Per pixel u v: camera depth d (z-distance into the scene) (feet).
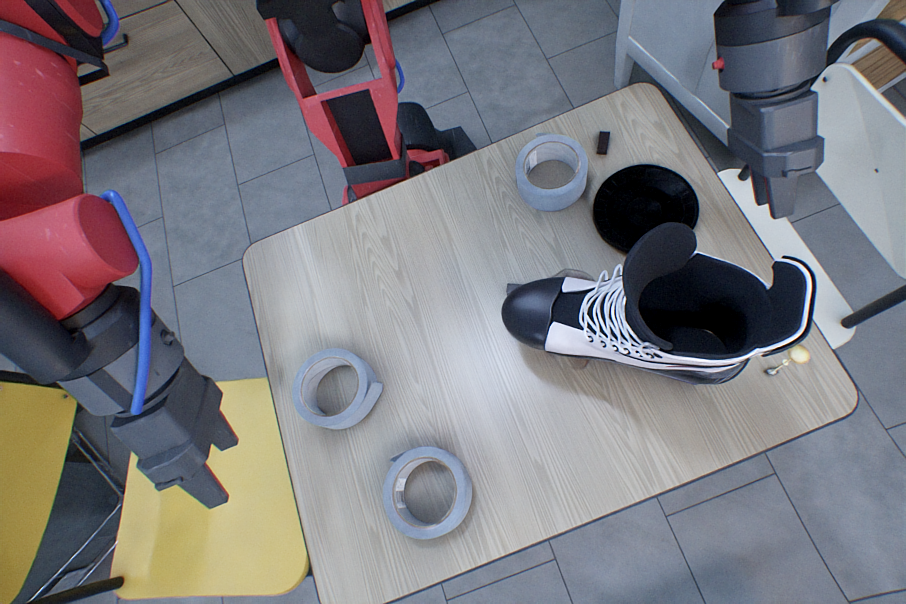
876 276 4.713
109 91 5.917
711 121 4.703
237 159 6.310
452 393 2.450
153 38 5.563
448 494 2.305
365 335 2.617
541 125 2.868
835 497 4.194
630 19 4.849
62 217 1.159
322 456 2.448
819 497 4.212
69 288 1.200
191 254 5.953
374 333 2.613
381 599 2.208
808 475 4.276
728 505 4.298
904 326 4.538
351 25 2.604
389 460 2.242
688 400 2.282
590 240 2.599
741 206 3.543
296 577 3.218
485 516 2.252
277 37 2.624
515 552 2.192
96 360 1.278
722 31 1.498
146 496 3.512
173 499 3.488
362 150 3.145
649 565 4.244
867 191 2.746
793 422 2.188
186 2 5.357
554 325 1.994
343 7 2.541
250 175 6.198
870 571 4.009
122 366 1.318
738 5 1.433
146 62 5.766
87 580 4.909
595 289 1.941
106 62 5.626
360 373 2.398
